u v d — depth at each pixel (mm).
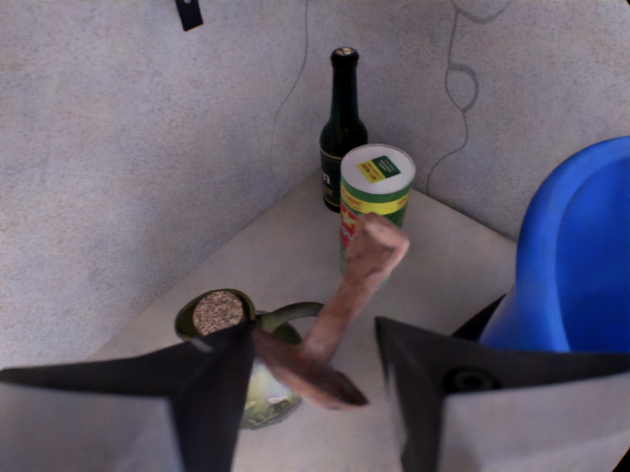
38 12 211
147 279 433
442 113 432
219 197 459
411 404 59
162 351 69
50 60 235
